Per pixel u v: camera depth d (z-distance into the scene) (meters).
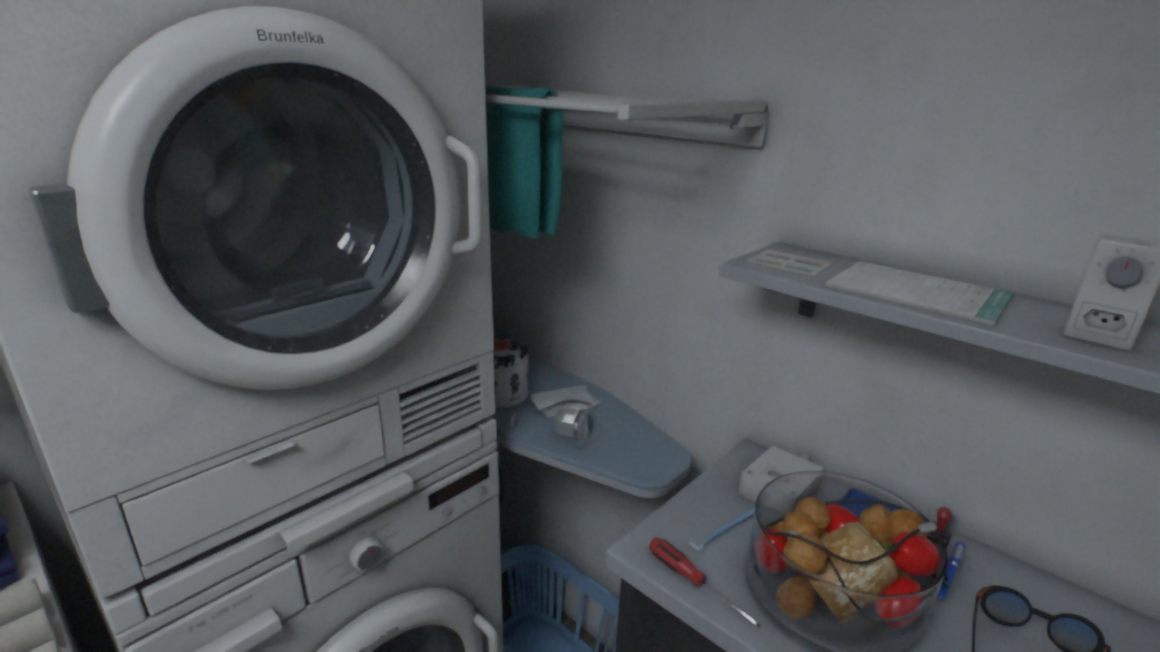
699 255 1.219
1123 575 0.876
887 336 1.011
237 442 0.776
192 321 0.658
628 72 1.215
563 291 1.523
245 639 0.834
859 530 0.817
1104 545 0.882
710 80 1.101
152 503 0.721
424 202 0.844
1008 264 0.868
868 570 0.787
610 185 1.326
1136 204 0.759
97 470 0.669
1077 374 0.848
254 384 0.729
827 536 0.843
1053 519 0.918
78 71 0.564
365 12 0.739
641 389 1.431
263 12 0.630
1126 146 0.751
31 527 1.113
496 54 1.455
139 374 0.673
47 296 0.594
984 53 0.821
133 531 0.714
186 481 0.743
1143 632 0.841
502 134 1.027
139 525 0.717
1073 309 0.709
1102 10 0.732
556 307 1.558
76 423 0.642
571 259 1.472
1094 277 0.688
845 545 0.809
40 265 0.584
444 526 1.106
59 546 1.164
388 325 0.840
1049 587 0.912
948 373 0.962
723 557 0.950
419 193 0.839
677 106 0.844
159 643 0.773
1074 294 0.826
